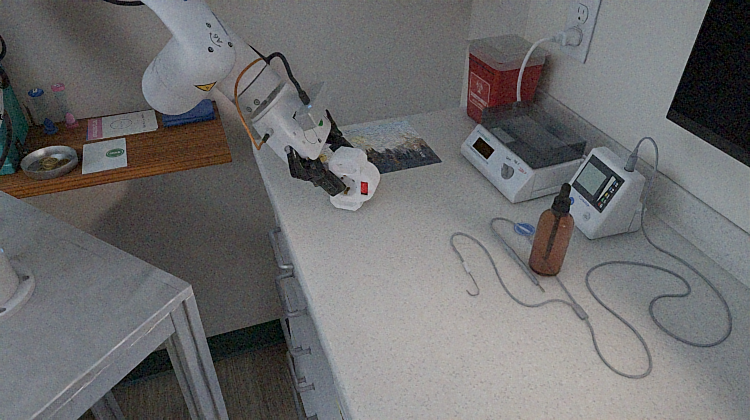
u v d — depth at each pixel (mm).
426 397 572
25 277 684
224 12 1083
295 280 1002
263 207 1397
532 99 1025
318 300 681
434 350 622
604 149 790
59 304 658
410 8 1220
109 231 1278
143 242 1329
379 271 726
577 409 563
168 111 685
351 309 670
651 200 846
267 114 738
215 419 859
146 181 1237
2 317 631
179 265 1409
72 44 1019
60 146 980
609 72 883
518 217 826
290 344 1007
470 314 667
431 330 645
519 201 850
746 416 560
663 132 804
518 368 603
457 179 908
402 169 930
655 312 674
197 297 1495
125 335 622
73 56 1032
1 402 550
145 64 1087
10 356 596
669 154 802
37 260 720
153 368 1590
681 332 649
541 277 721
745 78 605
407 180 903
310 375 1094
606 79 892
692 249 772
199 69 618
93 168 952
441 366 604
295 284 1015
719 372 603
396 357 613
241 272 1499
